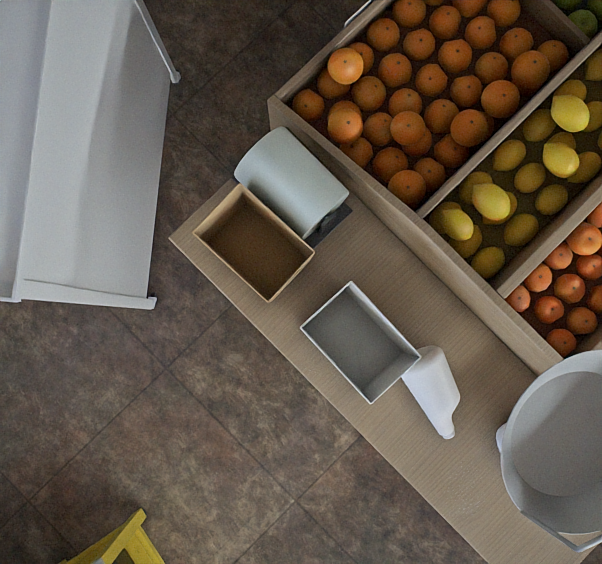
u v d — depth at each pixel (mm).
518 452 1098
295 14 2245
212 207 1414
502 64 1447
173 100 2209
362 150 1422
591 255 1318
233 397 2138
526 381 1406
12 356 2126
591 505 1067
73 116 1258
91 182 1399
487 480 1387
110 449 2113
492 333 1412
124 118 1603
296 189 1245
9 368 2123
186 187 2187
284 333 1398
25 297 1102
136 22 1631
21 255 1066
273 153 1249
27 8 1108
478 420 1396
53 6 1102
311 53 2236
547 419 1104
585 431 1104
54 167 1187
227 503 2111
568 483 1097
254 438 2129
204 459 2119
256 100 2218
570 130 1295
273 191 1258
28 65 1100
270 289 1401
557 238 1239
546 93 1291
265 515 2111
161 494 2107
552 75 1490
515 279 1230
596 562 2132
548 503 1073
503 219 1321
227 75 2221
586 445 1102
